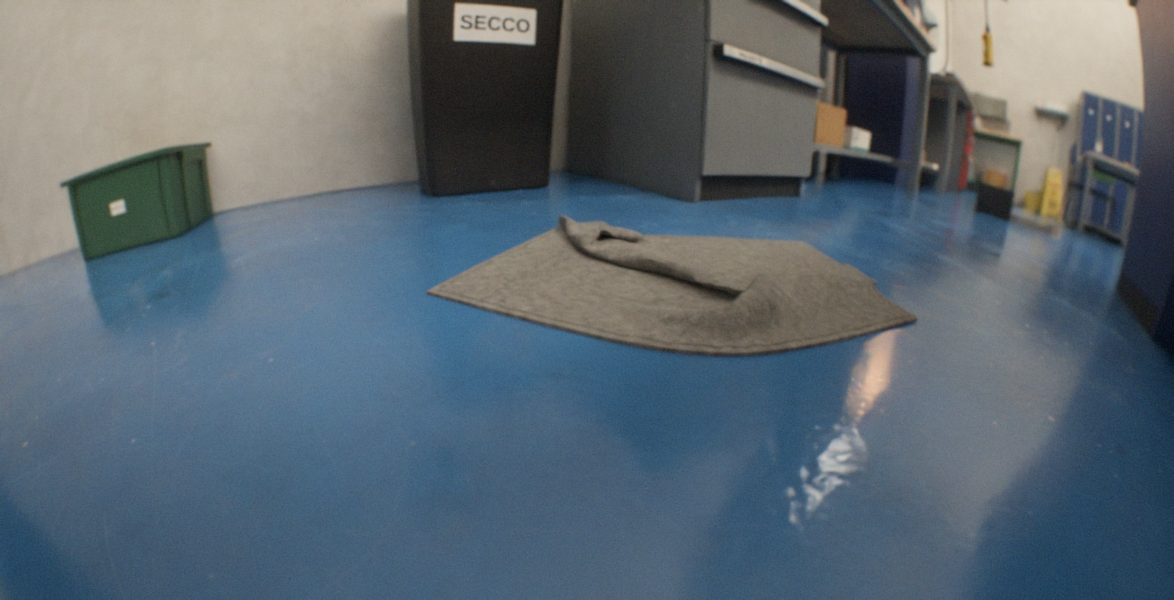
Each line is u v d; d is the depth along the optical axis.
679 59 0.821
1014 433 0.162
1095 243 1.317
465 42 0.782
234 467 0.150
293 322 0.310
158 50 0.584
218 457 0.152
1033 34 2.400
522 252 0.499
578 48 1.181
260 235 0.604
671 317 0.323
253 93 0.824
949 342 0.289
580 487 0.176
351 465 0.173
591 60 1.131
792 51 0.872
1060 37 2.015
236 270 0.430
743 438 0.205
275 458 0.165
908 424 0.198
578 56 1.191
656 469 0.187
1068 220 2.488
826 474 0.172
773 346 0.292
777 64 0.816
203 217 0.757
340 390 0.230
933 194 1.981
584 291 0.388
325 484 0.157
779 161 0.976
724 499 0.166
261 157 0.904
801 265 0.480
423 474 0.175
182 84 0.678
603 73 1.091
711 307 0.359
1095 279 0.502
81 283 0.345
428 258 0.485
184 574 0.081
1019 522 0.102
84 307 0.272
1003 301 0.378
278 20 0.781
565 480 0.179
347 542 0.130
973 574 0.090
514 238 0.573
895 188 1.910
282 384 0.226
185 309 0.311
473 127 0.875
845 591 0.108
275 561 0.109
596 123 1.175
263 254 0.497
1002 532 0.102
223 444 0.162
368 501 0.154
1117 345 0.217
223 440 0.165
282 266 0.448
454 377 0.256
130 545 0.075
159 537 0.090
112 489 0.096
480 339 0.305
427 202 0.845
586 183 1.121
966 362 0.254
